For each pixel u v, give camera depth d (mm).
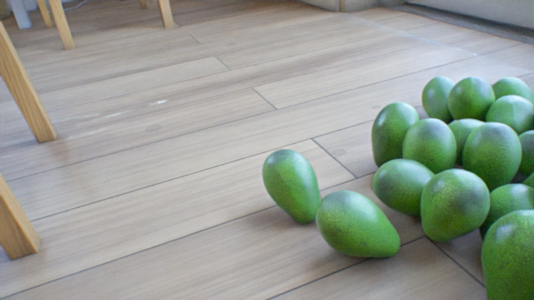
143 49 1334
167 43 1367
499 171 513
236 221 565
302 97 895
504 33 1117
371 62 1035
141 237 556
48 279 507
